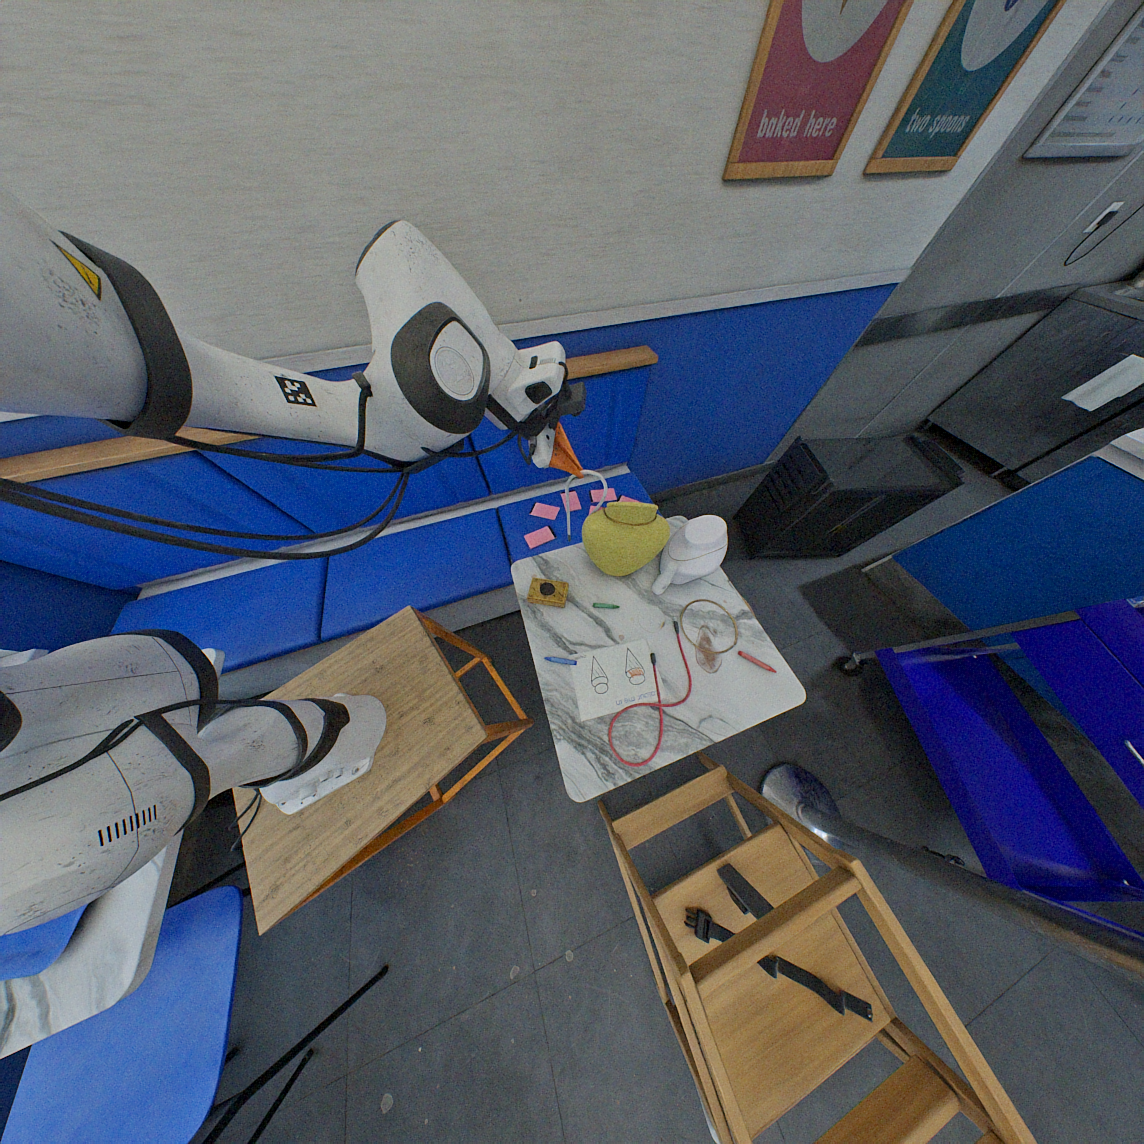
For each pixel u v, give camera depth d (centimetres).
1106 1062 77.2
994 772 95.8
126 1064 52.5
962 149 79.8
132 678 26.3
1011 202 99.1
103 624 100.6
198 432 72.1
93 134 42.1
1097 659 65.9
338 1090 75.8
